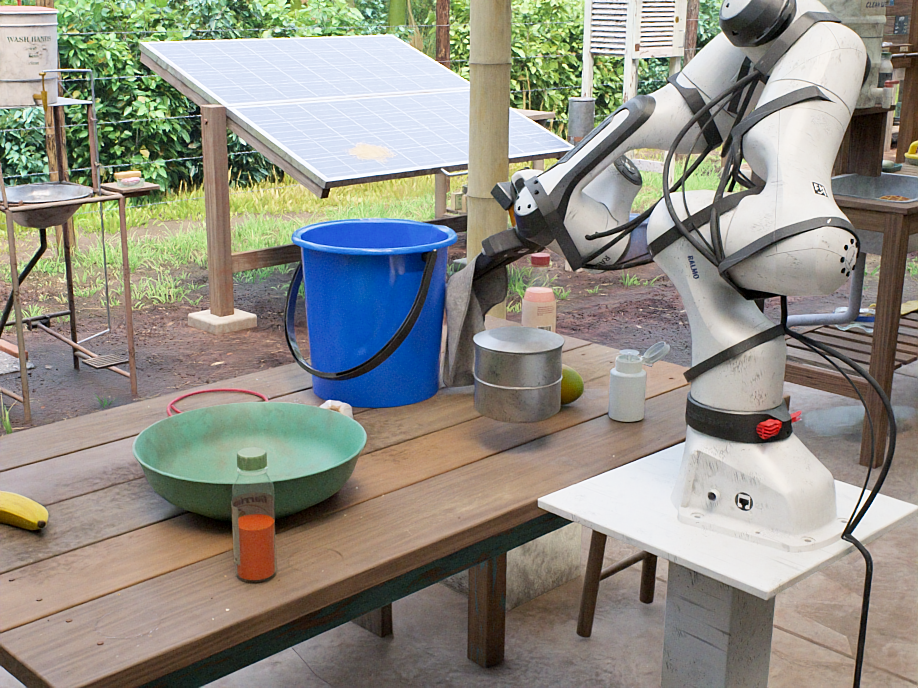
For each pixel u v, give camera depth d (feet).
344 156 16.243
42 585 4.684
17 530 5.148
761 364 4.813
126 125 27.089
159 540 5.070
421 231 7.104
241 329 17.215
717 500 4.927
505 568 8.659
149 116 26.211
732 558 4.657
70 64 25.753
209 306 18.419
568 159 5.748
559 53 36.311
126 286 14.120
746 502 4.879
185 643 4.291
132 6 28.081
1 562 4.865
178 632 4.356
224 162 16.727
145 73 26.903
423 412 6.608
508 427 6.398
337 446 5.692
